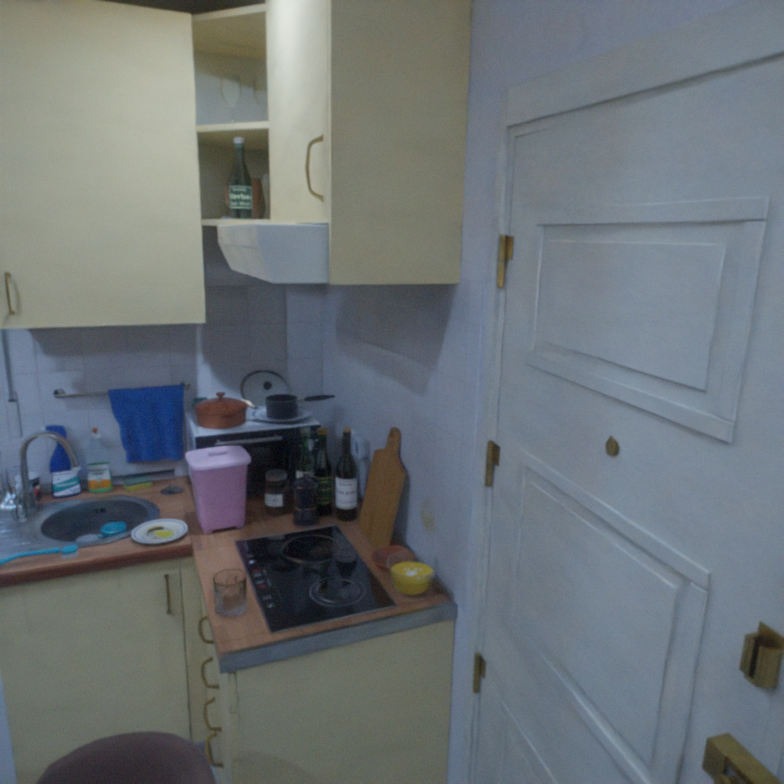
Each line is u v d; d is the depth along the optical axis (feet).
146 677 6.749
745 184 2.511
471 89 4.723
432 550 5.934
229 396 8.375
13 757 6.393
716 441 2.720
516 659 4.632
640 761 3.322
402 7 4.423
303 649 5.050
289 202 5.607
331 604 5.484
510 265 4.413
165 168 6.439
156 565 6.510
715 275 2.658
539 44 3.953
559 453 3.928
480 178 4.701
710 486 2.765
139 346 7.800
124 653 6.593
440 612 5.502
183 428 8.237
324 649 5.168
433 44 4.567
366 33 4.370
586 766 3.816
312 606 5.448
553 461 4.000
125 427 7.700
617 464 3.381
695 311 2.775
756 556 2.551
